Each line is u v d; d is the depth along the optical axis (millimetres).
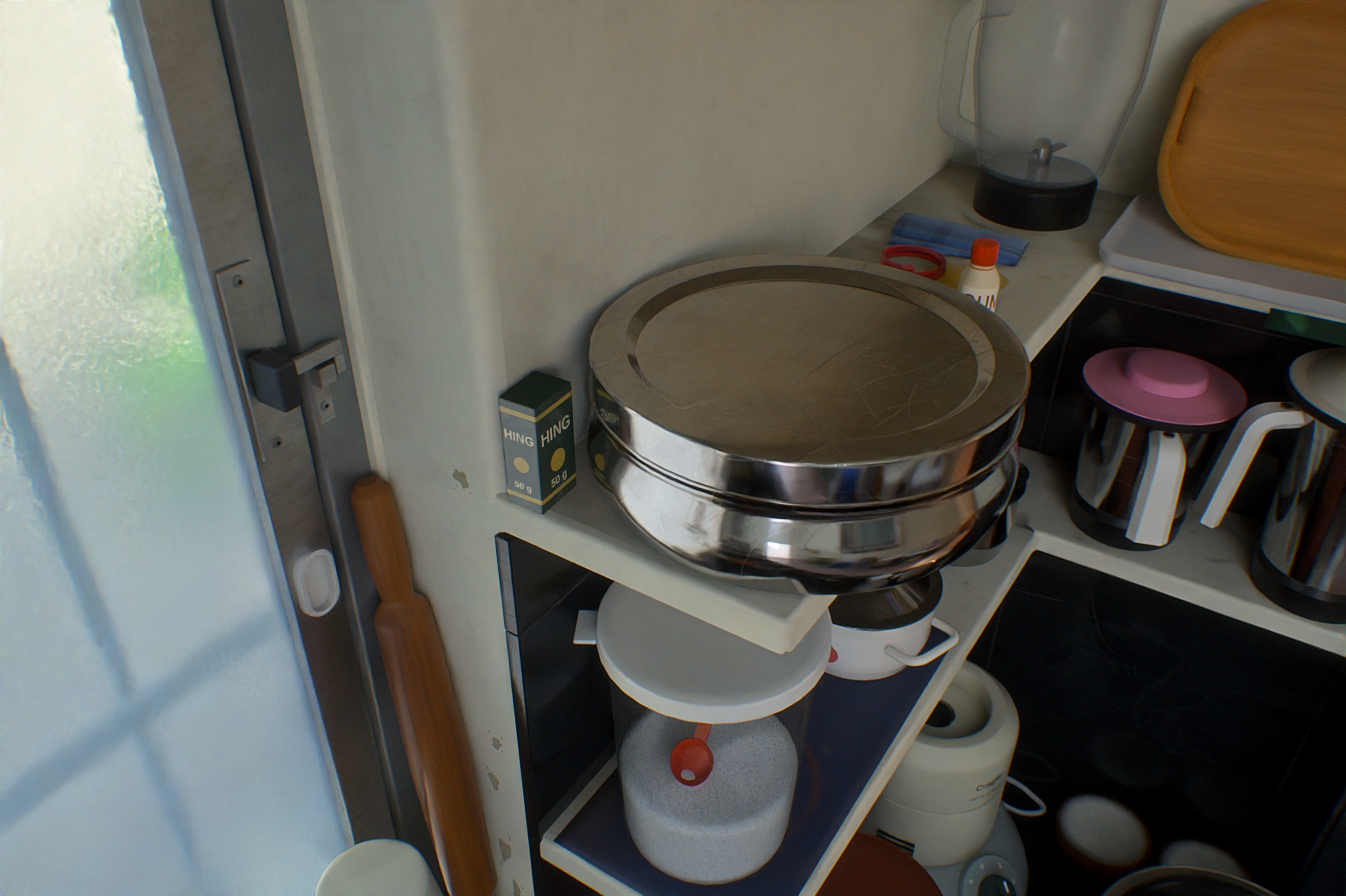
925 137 896
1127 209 836
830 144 738
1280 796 1090
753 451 435
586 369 565
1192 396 860
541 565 582
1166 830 1192
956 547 473
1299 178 775
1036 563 1122
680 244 608
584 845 680
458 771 641
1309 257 764
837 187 772
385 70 438
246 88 444
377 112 452
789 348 519
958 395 483
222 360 490
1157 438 842
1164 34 831
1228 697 1070
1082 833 1198
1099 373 900
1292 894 986
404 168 459
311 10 446
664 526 473
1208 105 801
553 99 473
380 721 658
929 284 570
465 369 501
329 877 623
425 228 470
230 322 477
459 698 655
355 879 622
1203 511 852
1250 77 789
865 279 581
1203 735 1107
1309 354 837
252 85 446
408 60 428
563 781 687
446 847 664
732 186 638
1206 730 1102
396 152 457
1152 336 943
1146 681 1115
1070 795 1247
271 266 493
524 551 563
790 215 719
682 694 553
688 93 565
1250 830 1130
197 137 438
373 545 571
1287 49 777
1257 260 778
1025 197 821
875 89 775
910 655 789
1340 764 962
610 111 512
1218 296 776
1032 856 1196
